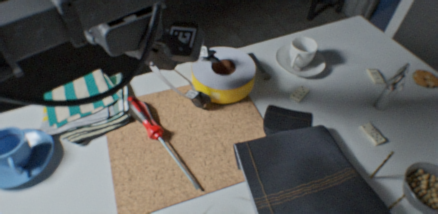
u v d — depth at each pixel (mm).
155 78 680
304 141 553
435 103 664
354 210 463
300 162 536
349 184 496
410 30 1096
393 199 511
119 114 589
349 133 600
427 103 663
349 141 587
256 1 2322
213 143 567
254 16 2182
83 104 260
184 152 551
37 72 1708
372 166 552
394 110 646
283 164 534
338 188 498
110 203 485
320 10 2273
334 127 608
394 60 758
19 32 237
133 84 665
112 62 1791
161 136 558
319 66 713
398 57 767
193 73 624
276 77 699
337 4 2227
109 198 491
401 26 1057
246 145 545
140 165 530
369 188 482
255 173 525
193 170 528
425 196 501
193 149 556
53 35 257
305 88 667
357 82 699
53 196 489
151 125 569
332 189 499
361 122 620
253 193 503
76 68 1744
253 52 756
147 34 354
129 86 660
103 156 542
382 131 606
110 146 553
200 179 517
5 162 478
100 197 491
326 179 514
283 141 548
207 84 605
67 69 1735
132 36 350
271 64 729
